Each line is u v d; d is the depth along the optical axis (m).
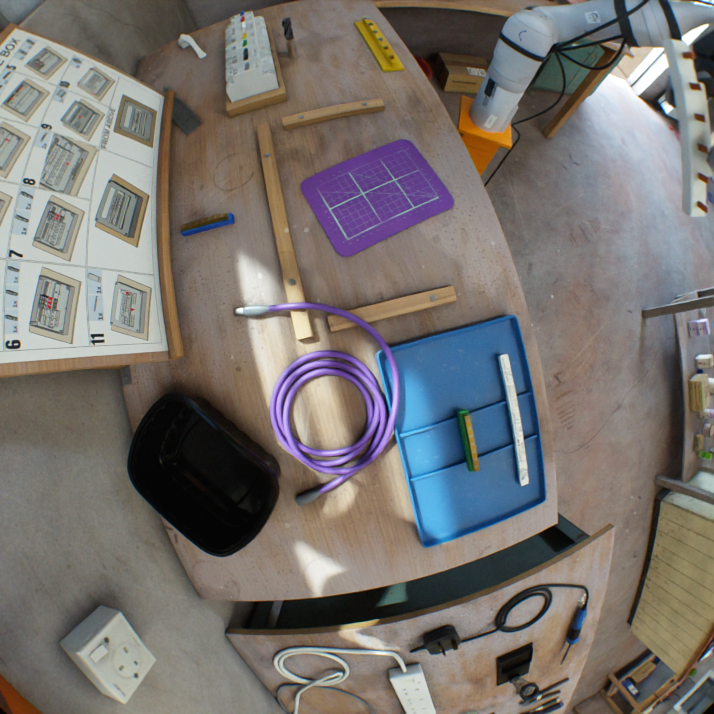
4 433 0.150
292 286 0.359
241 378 0.364
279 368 0.365
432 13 0.961
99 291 0.227
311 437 0.360
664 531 0.984
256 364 0.365
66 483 0.214
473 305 0.368
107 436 0.312
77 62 0.161
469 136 0.605
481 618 0.347
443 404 0.357
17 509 0.134
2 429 0.149
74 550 0.183
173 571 0.325
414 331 0.367
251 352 0.366
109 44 0.283
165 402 0.300
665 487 1.158
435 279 0.371
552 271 1.244
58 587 0.134
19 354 0.141
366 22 0.385
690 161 0.076
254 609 0.479
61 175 0.181
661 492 1.148
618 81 1.362
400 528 0.351
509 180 1.274
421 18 0.999
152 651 0.193
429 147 0.383
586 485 1.177
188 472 0.356
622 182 1.282
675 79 0.053
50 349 0.170
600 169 1.286
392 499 0.354
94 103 0.205
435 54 1.285
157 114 0.310
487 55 1.274
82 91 0.183
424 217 0.373
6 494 0.128
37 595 0.104
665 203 1.277
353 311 0.357
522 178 1.275
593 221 1.261
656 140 1.320
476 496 0.349
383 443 0.342
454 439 0.354
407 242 0.374
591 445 1.191
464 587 0.442
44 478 0.185
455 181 0.379
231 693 0.253
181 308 0.370
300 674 0.339
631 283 1.240
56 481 0.201
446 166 0.381
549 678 0.323
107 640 0.130
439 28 1.072
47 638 0.079
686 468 0.970
